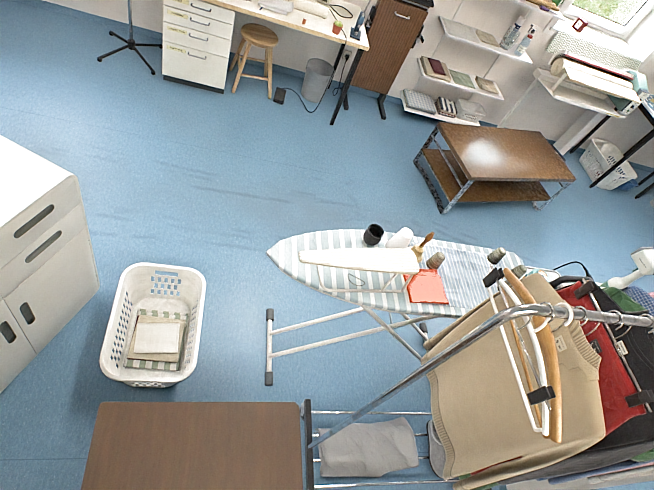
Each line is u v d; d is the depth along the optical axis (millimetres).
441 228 3303
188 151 2880
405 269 1527
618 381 979
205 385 2047
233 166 2940
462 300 1697
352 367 2364
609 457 1077
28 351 1786
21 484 1617
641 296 1230
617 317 889
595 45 3758
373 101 4038
